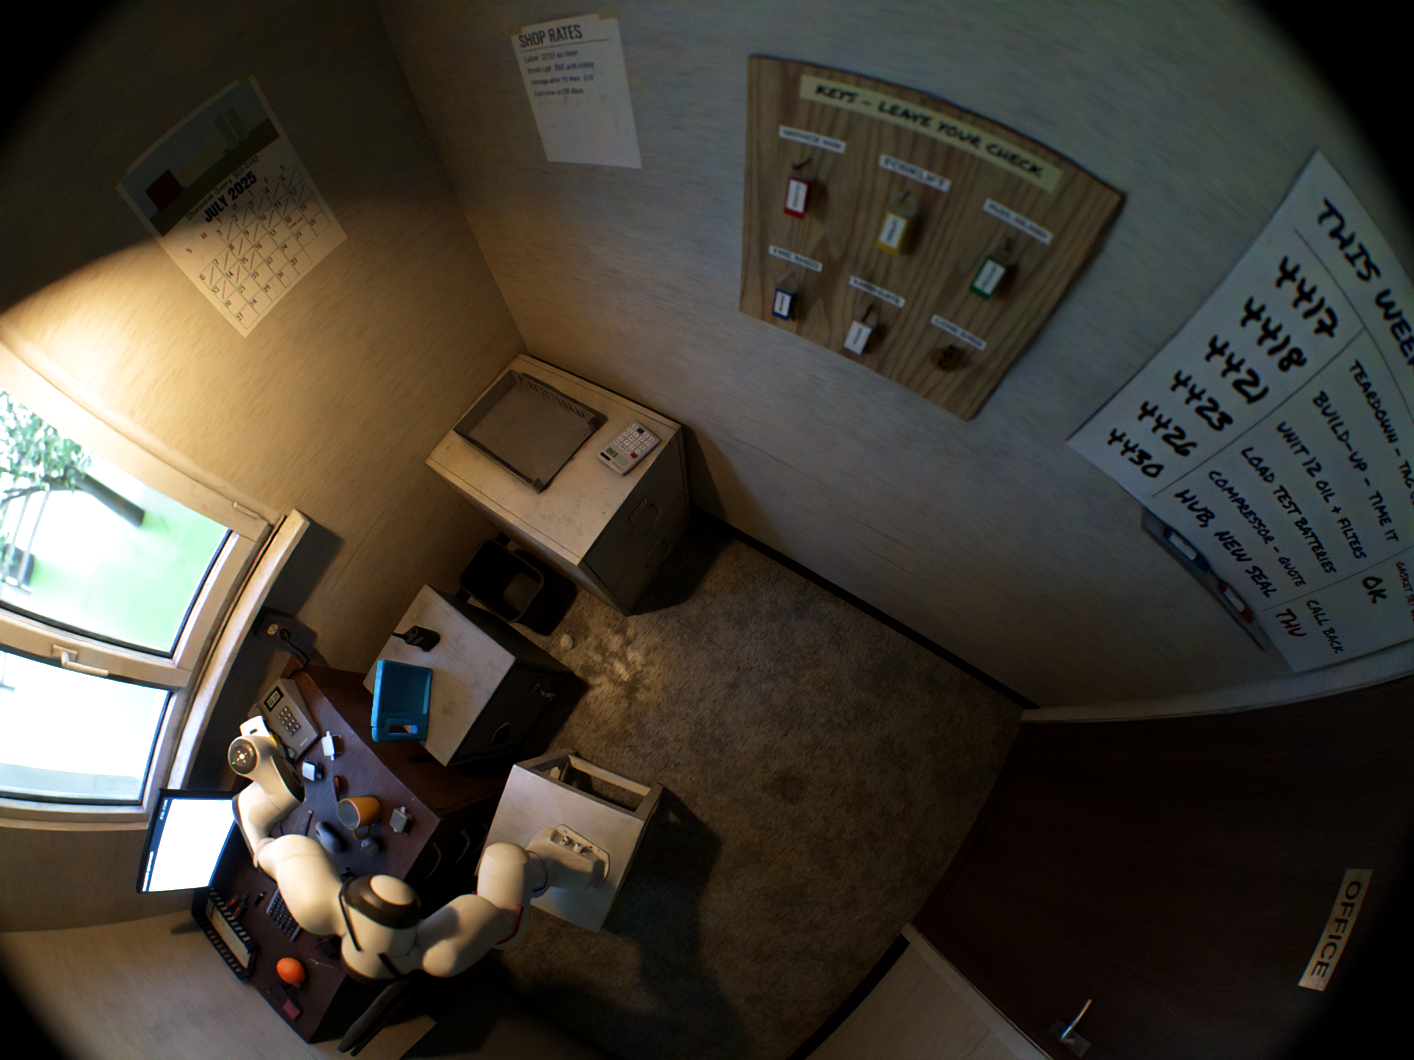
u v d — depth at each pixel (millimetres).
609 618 1771
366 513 1128
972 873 1181
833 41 265
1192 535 452
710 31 306
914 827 1420
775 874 1408
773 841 1454
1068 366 453
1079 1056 274
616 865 1009
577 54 386
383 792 908
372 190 621
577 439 1213
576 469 1187
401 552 1339
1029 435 598
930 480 860
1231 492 344
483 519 1666
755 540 1738
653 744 1604
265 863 418
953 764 1488
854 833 1438
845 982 1207
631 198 636
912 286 508
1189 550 456
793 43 287
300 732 930
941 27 191
